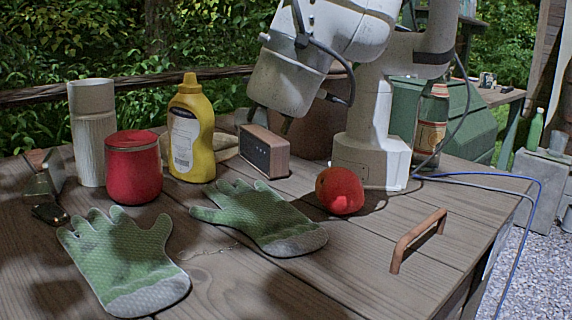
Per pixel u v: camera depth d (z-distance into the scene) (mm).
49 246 458
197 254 473
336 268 466
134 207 581
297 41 364
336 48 394
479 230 571
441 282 444
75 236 465
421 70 621
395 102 1086
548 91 5426
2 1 4316
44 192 602
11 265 409
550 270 1771
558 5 4985
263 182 667
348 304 404
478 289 886
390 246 519
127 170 551
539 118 2135
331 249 506
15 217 516
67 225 512
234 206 571
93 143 611
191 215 570
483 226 583
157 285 388
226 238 517
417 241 534
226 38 2920
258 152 740
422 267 474
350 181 570
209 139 665
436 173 807
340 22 371
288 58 379
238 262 466
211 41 2814
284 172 719
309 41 369
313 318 381
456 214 621
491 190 729
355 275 454
